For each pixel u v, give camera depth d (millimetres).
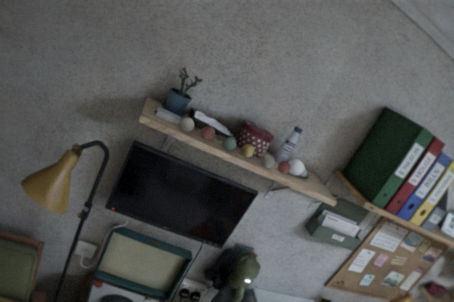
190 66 1084
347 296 1722
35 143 1122
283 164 1081
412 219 1173
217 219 1233
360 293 1704
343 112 1225
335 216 1423
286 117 1204
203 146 972
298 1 1032
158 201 1169
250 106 1170
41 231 1285
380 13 1075
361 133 1274
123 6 974
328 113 1219
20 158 1138
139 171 1110
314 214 1407
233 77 1118
